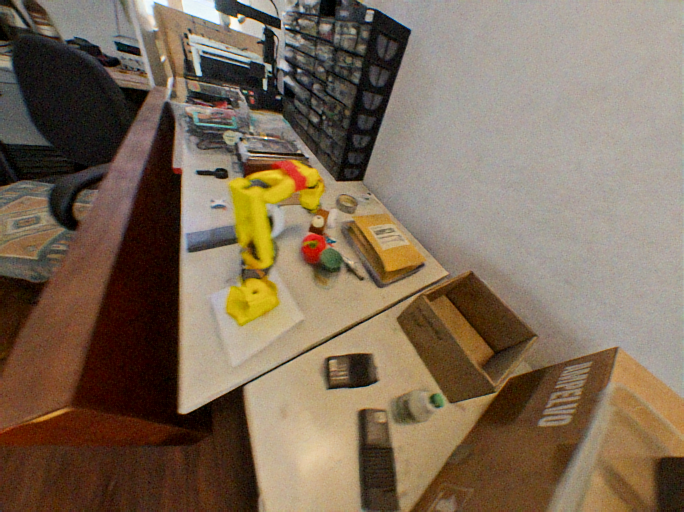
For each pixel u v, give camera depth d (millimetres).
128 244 429
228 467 730
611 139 369
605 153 377
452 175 634
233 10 1196
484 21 497
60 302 303
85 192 865
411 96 710
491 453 292
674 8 301
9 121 1345
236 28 2977
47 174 1365
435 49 611
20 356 253
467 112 566
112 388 312
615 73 353
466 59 545
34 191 806
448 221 673
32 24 1166
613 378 281
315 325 433
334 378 358
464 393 375
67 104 774
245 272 361
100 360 299
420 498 302
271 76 1505
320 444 319
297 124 1314
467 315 569
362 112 772
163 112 900
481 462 289
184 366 327
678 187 323
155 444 511
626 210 369
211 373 330
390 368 430
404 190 813
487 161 545
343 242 653
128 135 672
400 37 659
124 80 1137
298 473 291
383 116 833
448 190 654
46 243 681
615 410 246
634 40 333
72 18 1214
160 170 720
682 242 328
